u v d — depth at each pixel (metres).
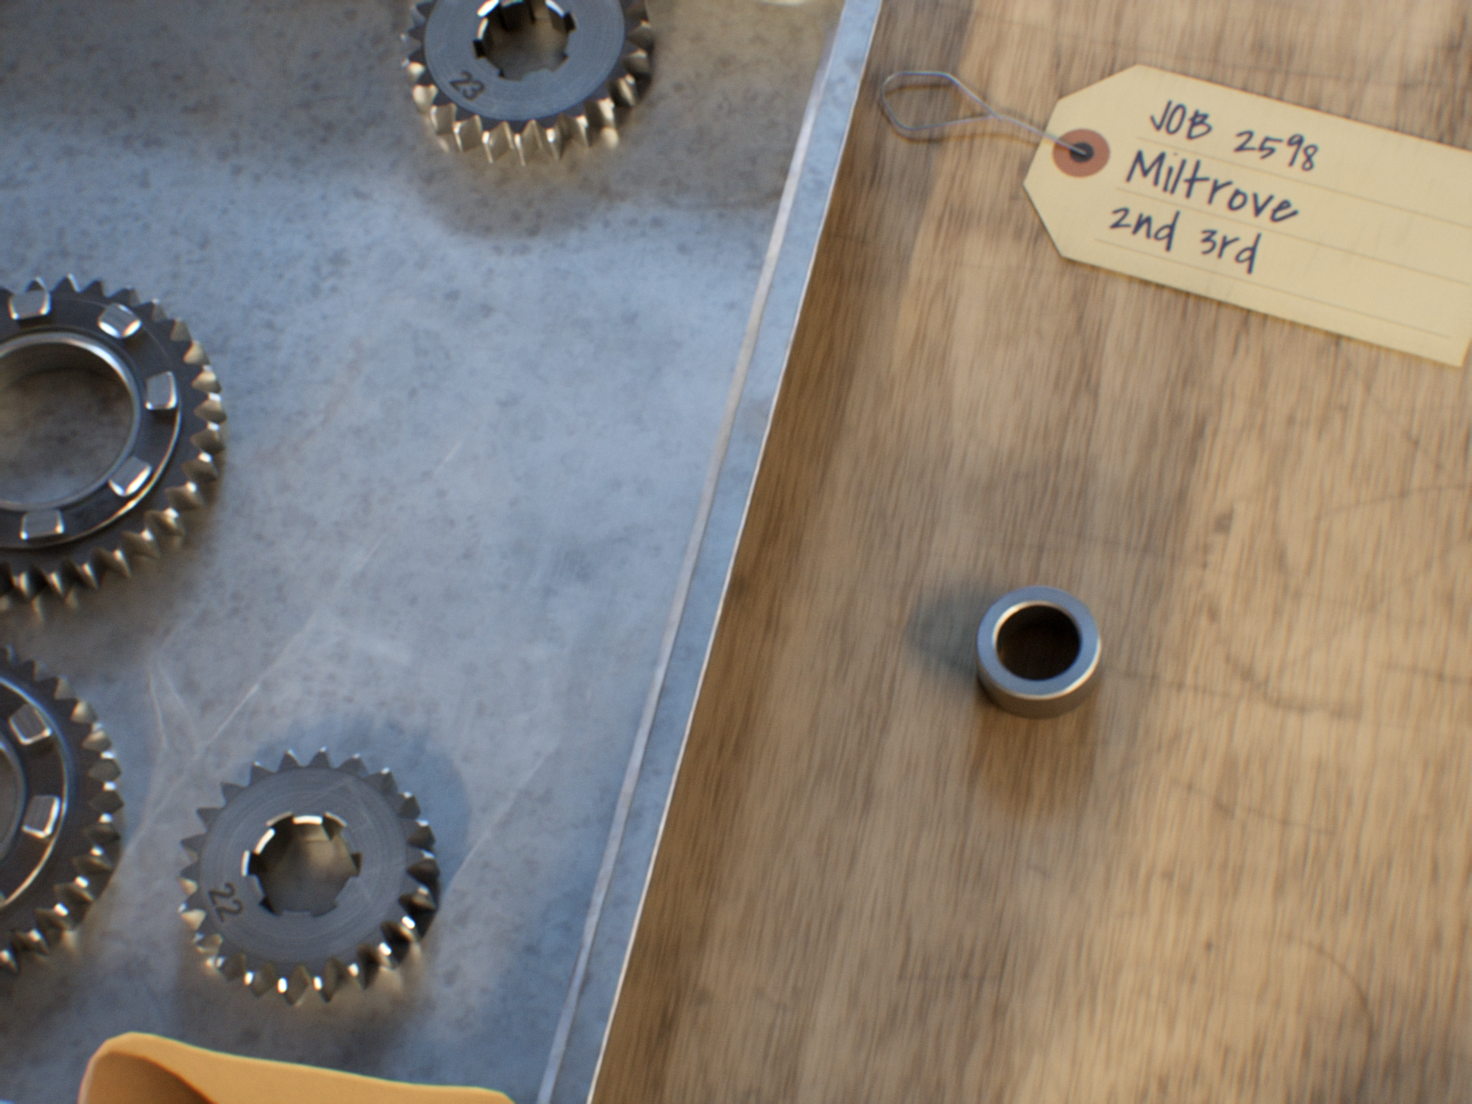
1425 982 0.919
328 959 0.932
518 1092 0.926
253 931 0.937
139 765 0.975
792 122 1.039
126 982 0.949
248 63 1.065
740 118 1.041
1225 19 1.044
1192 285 1.008
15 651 0.982
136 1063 0.754
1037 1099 0.916
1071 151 1.030
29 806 0.950
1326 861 0.935
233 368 1.023
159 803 0.969
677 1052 0.931
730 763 0.963
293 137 1.053
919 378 1.005
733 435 0.952
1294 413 0.989
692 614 0.931
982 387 1.002
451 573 0.989
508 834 0.956
